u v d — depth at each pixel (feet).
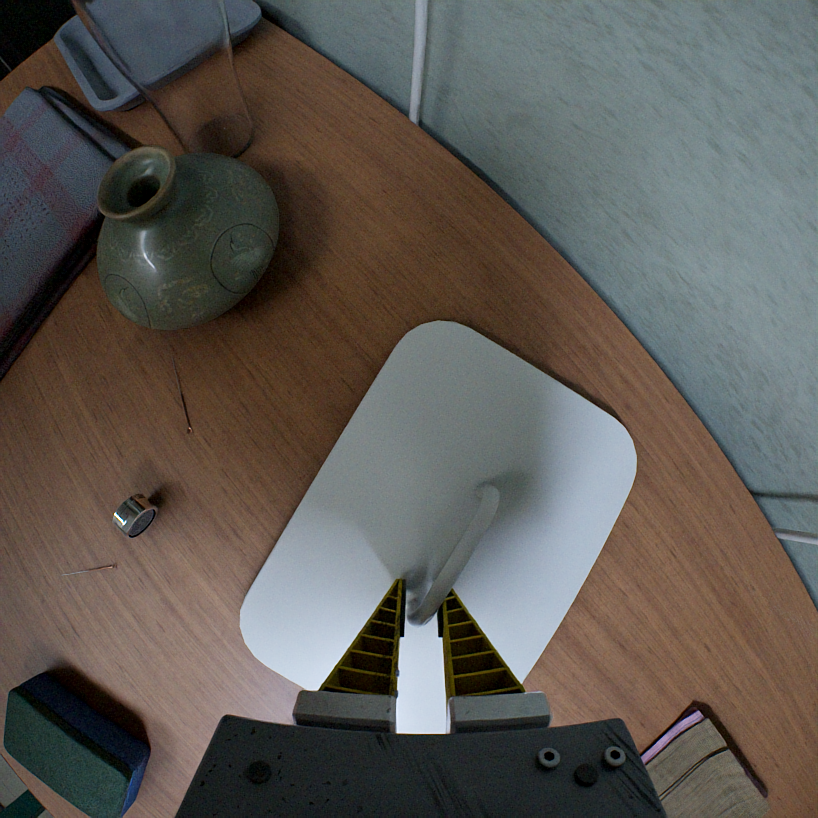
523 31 0.508
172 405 0.679
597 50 0.445
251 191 0.590
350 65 0.927
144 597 0.622
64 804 0.514
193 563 0.637
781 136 0.326
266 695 0.604
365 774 0.253
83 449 0.659
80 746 0.468
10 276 0.643
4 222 0.673
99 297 0.707
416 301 0.723
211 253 0.552
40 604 0.603
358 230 0.742
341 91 0.802
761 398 0.631
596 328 0.728
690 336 0.709
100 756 0.472
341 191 0.755
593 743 0.265
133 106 0.774
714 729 0.567
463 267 0.737
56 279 0.682
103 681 0.587
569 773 0.240
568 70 0.511
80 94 0.802
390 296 0.723
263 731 0.287
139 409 0.675
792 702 0.607
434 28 0.632
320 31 0.885
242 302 0.713
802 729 0.591
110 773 0.463
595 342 0.723
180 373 0.688
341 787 0.240
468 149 0.864
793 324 0.482
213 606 0.627
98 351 0.689
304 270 0.726
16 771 0.516
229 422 0.678
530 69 0.563
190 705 0.592
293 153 0.768
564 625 0.641
